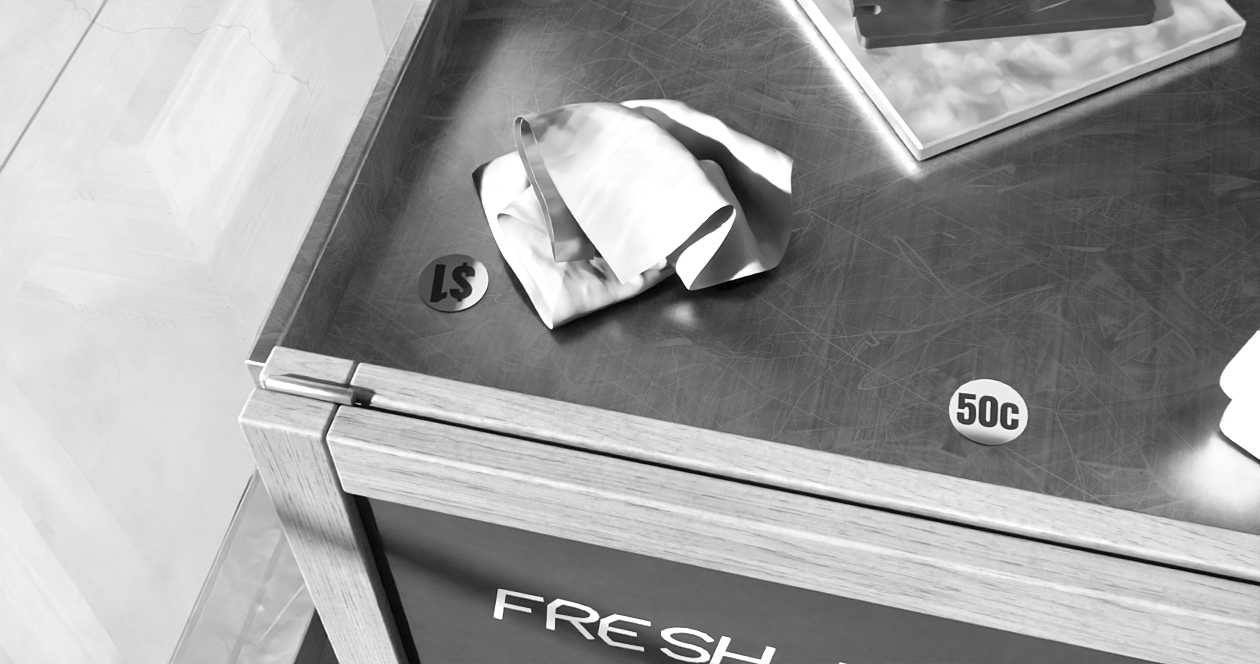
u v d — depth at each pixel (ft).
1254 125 2.851
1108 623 2.133
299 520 2.527
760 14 3.076
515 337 2.650
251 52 7.130
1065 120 2.878
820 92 2.947
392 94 2.775
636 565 2.408
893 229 2.748
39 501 5.800
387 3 3.952
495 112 2.955
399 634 2.875
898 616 2.325
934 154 2.827
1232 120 2.860
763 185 2.662
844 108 2.921
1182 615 2.067
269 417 2.306
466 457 2.251
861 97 2.935
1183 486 2.427
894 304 2.654
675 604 2.483
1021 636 2.278
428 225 2.802
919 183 2.807
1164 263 2.678
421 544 2.543
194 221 6.558
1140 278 2.662
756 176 2.661
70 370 6.141
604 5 3.111
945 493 2.189
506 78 3.006
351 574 2.648
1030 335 2.605
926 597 2.204
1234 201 2.750
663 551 2.294
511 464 2.241
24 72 7.121
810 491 2.213
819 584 2.253
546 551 2.448
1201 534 2.136
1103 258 2.691
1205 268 2.668
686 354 2.614
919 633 2.351
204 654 3.491
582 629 2.647
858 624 2.378
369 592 2.690
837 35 2.966
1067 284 2.662
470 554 2.526
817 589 2.267
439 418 2.314
